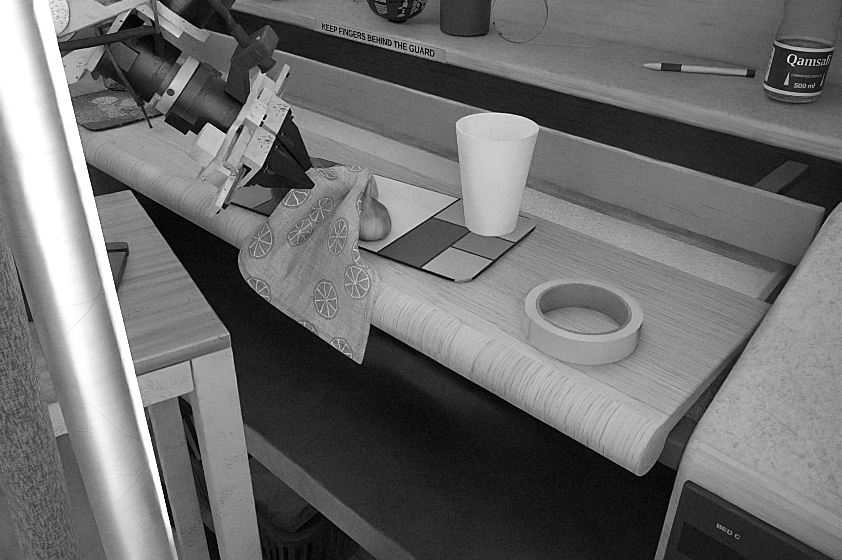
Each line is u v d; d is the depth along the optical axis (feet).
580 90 3.116
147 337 2.127
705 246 2.631
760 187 2.414
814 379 1.788
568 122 4.010
